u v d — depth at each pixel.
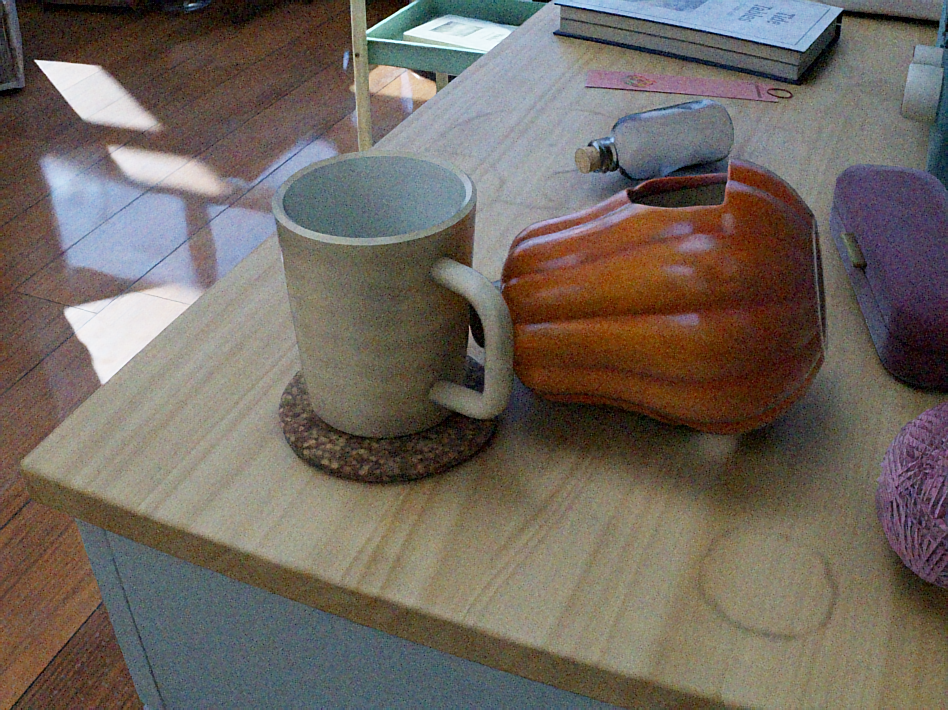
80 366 1.520
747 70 0.761
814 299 0.360
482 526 0.376
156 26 2.911
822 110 0.704
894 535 0.335
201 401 0.437
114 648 1.087
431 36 1.517
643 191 0.409
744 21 0.782
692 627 0.336
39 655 1.074
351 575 0.357
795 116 0.693
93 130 2.271
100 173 2.078
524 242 0.404
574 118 0.684
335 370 0.388
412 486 0.394
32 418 1.417
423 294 0.368
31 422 1.410
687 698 0.317
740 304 0.350
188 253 1.793
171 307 1.650
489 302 0.349
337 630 0.386
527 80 0.742
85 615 1.125
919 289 0.433
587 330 0.381
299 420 0.417
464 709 0.383
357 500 0.388
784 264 0.350
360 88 1.494
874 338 0.460
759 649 0.327
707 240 0.353
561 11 0.820
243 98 2.395
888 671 0.316
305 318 0.382
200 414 0.430
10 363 1.528
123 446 0.413
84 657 1.075
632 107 0.700
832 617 0.336
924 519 0.316
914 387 0.441
